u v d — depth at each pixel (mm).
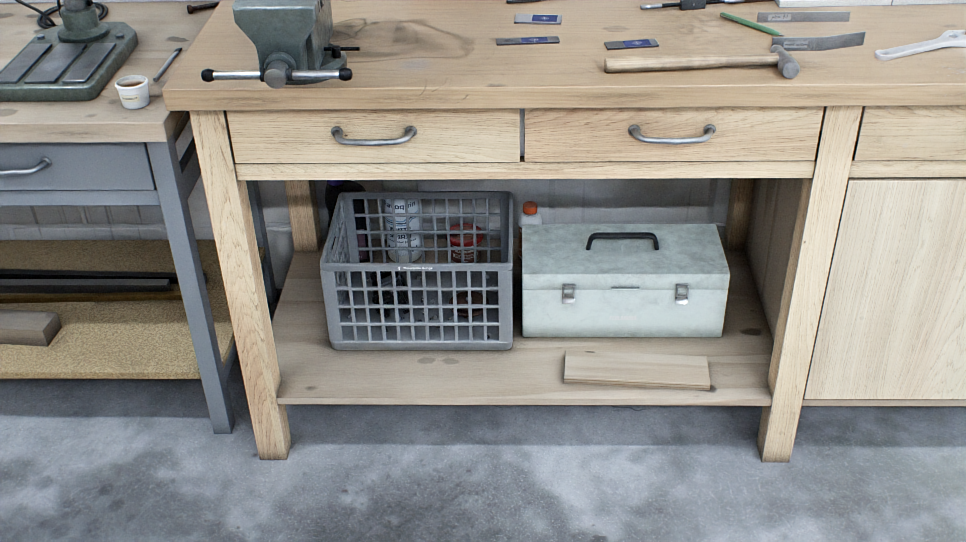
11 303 2437
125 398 2420
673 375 2149
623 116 1752
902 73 1683
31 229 2680
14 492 2182
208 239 2683
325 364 2230
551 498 2138
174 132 2076
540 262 2231
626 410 2351
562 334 2284
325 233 2663
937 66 1702
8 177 1946
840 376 2065
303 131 1785
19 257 2597
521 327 2322
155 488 2183
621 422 2319
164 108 1861
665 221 2616
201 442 2294
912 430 2279
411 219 2474
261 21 1549
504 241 2437
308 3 1544
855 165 1800
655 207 2593
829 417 2318
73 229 2677
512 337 2250
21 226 2678
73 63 1961
